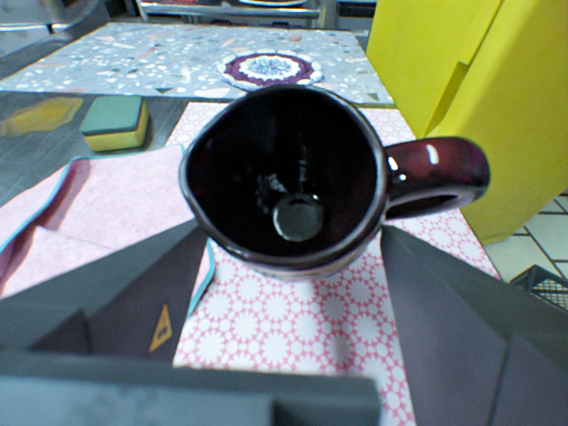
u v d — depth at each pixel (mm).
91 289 62
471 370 58
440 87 698
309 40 691
